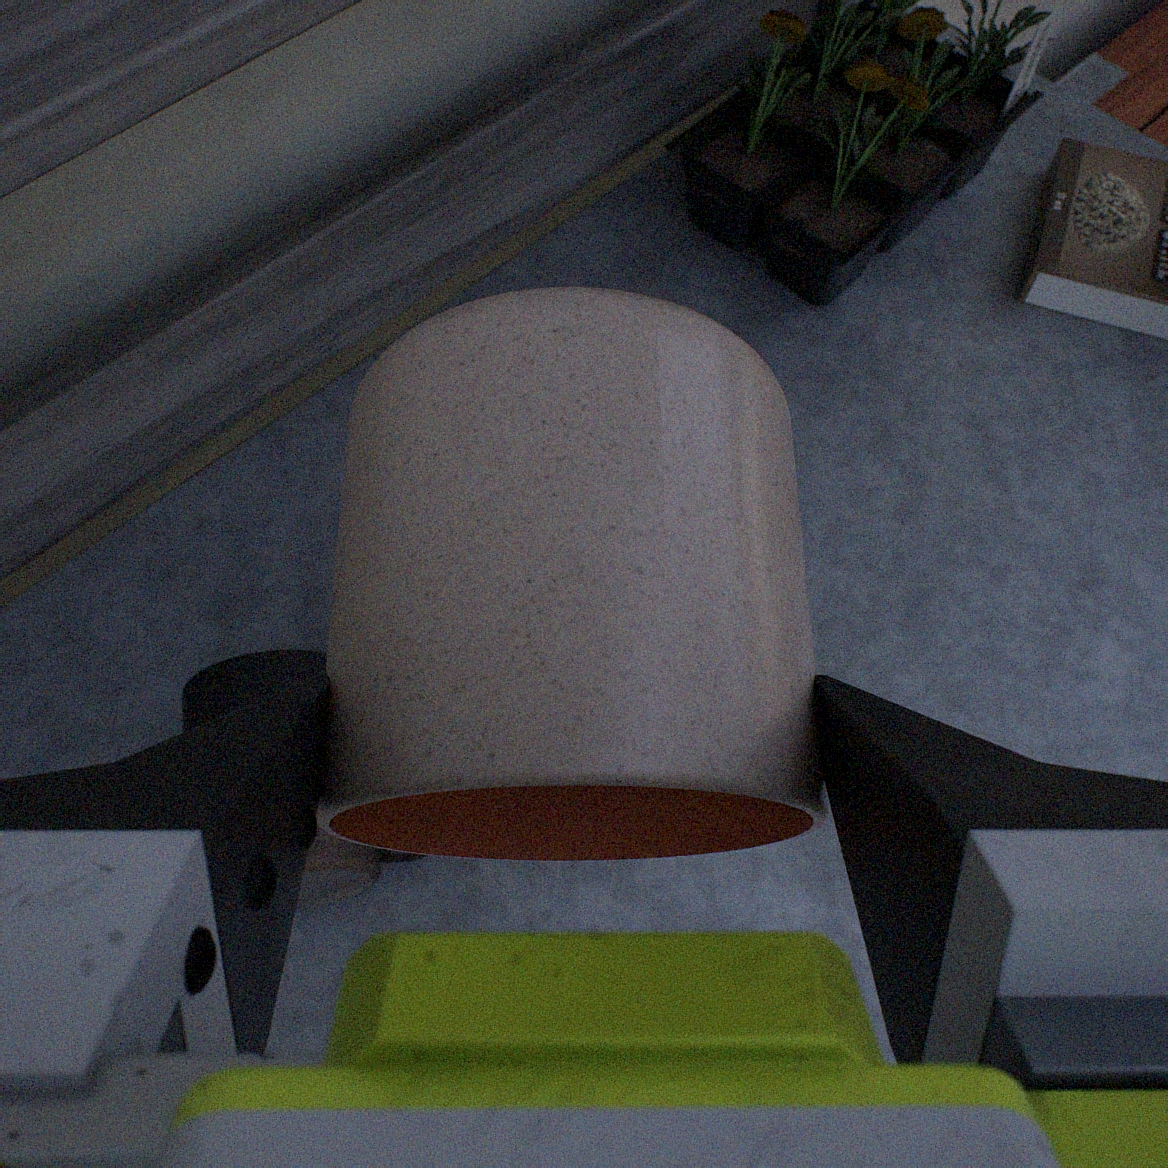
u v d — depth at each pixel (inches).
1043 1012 3.68
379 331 29.80
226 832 4.22
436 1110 2.41
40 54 11.09
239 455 23.79
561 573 5.48
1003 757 4.87
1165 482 23.10
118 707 20.95
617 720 5.19
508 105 23.97
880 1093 2.46
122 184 21.11
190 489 23.37
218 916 4.13
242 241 24.44
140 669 21.33
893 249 26.48
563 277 26.19
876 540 22.51
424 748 5.31
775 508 6.29
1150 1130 3.31
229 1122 2.37
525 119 24.24
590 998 2.61
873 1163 2.30
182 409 22.66
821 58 25.92
